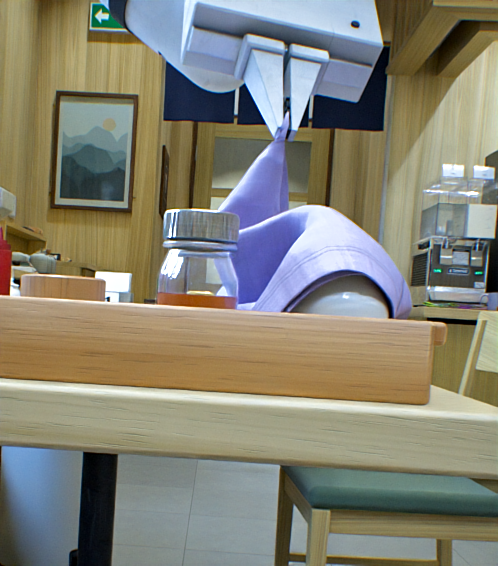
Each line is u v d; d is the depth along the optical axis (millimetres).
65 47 4615
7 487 2256
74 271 3695
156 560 2454
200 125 5585
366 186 5156
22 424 373
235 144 6872
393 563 1960
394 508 1551
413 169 4578
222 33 528
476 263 4035
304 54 523
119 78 4613
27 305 389
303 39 532
